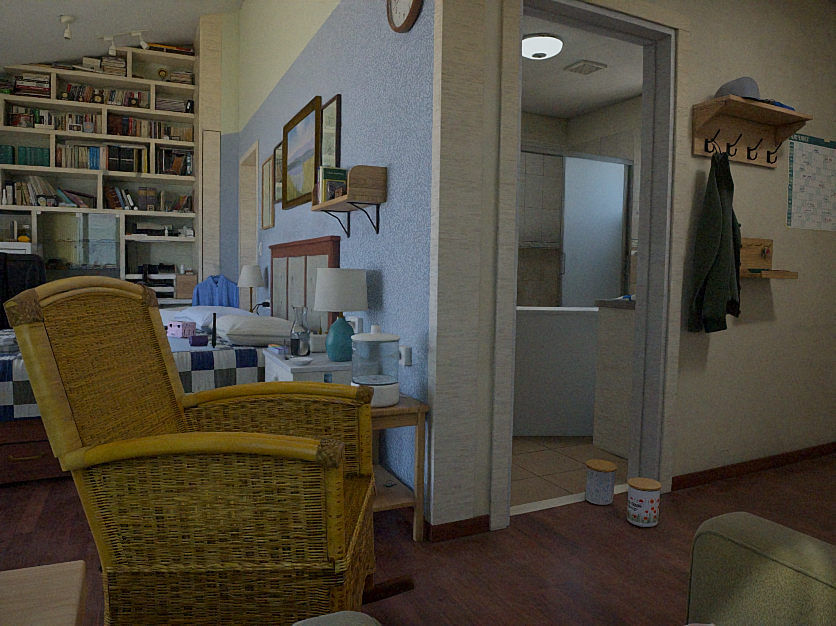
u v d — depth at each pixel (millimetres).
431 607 1698
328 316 3116
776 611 781
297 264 3702
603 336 3262
